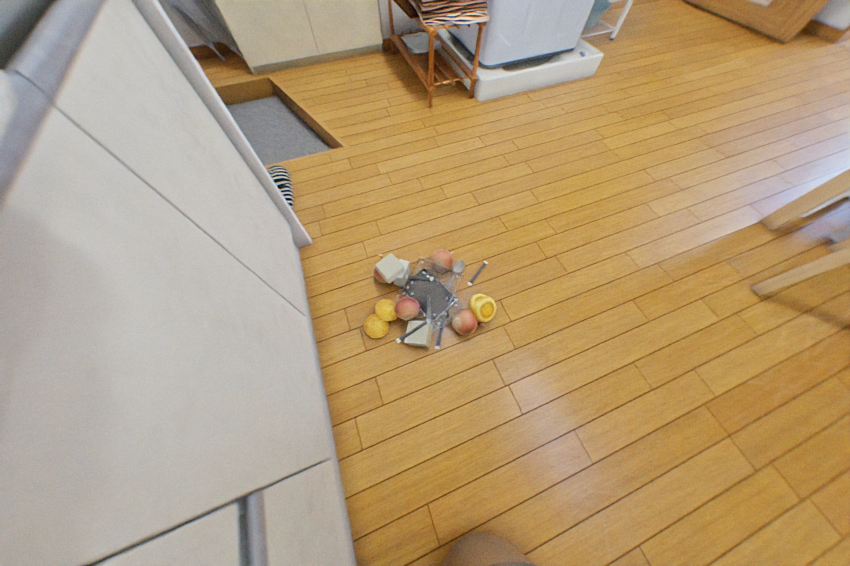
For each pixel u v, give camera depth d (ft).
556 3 4.007
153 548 0.604
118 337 0.683
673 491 2.001
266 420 1.196
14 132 0.600
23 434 0.468
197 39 4.998
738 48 5.371
